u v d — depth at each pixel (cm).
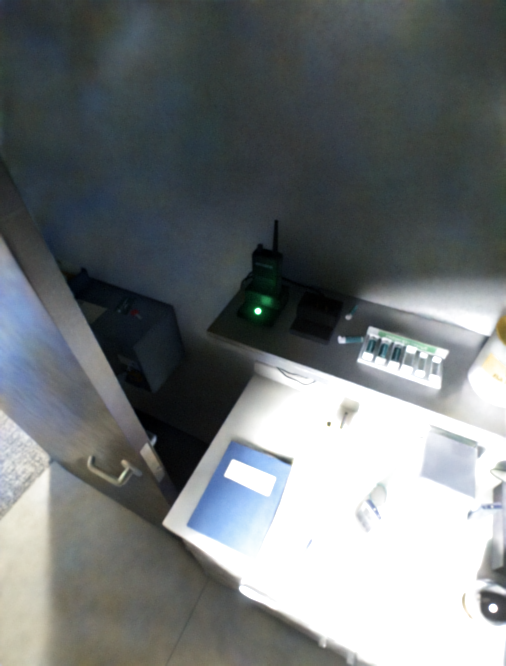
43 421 108.4
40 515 169.4
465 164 51.7
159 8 55.9
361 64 49.3
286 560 77.2
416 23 43.7
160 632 137.8
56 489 178.4
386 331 65.8
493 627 62.8
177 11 55.1
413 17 43.5
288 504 85.7
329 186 63.6
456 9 41.2
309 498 86.7
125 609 143.2
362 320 72.2
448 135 50.3
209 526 81.1
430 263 64.7
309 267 78.1
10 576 151.3
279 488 87.2
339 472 91.2
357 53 48.6
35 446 195.3
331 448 93.7
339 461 93.3
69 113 78.9
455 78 45.7
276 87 56.3
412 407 58.1
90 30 63.5
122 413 68.5
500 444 54.6
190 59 59.3
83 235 109.0
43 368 65.9
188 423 178.8
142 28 59.2
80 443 103.8
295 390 109.8
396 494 87.0
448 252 61.8
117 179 86.2
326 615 70.1
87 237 108.7
